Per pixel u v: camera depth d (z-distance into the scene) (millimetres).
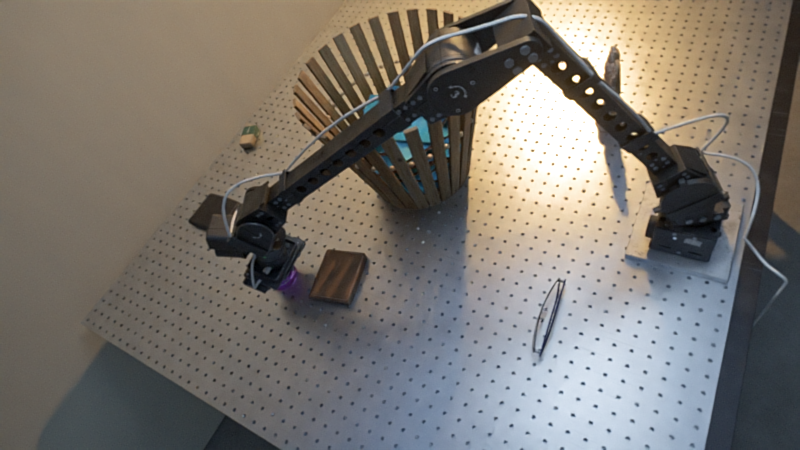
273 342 920
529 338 791
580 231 875
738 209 804
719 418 661
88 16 988
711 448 645
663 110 977
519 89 1124
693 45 1054
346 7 1551
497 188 981
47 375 1105
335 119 979
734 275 759
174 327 1006
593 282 815
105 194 1111
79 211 1071
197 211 1165
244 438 1591
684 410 675
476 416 746
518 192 961
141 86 1117
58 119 990
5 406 1045
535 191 951
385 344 855
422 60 533
